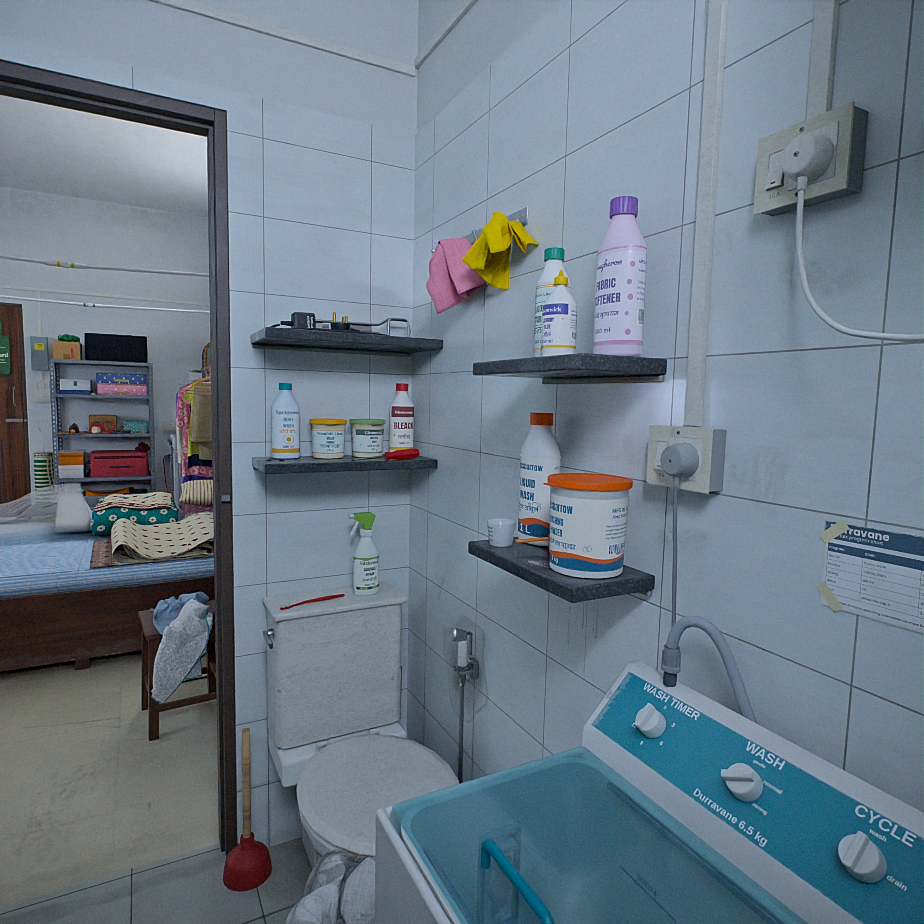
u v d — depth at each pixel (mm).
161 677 2288
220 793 1753
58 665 2955
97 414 5836
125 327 5873
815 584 759
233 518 1658
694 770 773
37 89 1401
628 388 1040
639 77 999
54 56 1379
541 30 1232
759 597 829
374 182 1748
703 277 882
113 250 5766
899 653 677
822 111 725
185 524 3580
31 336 5464
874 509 696
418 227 1786
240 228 1595
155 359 6019
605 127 1073
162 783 2080
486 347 1458
